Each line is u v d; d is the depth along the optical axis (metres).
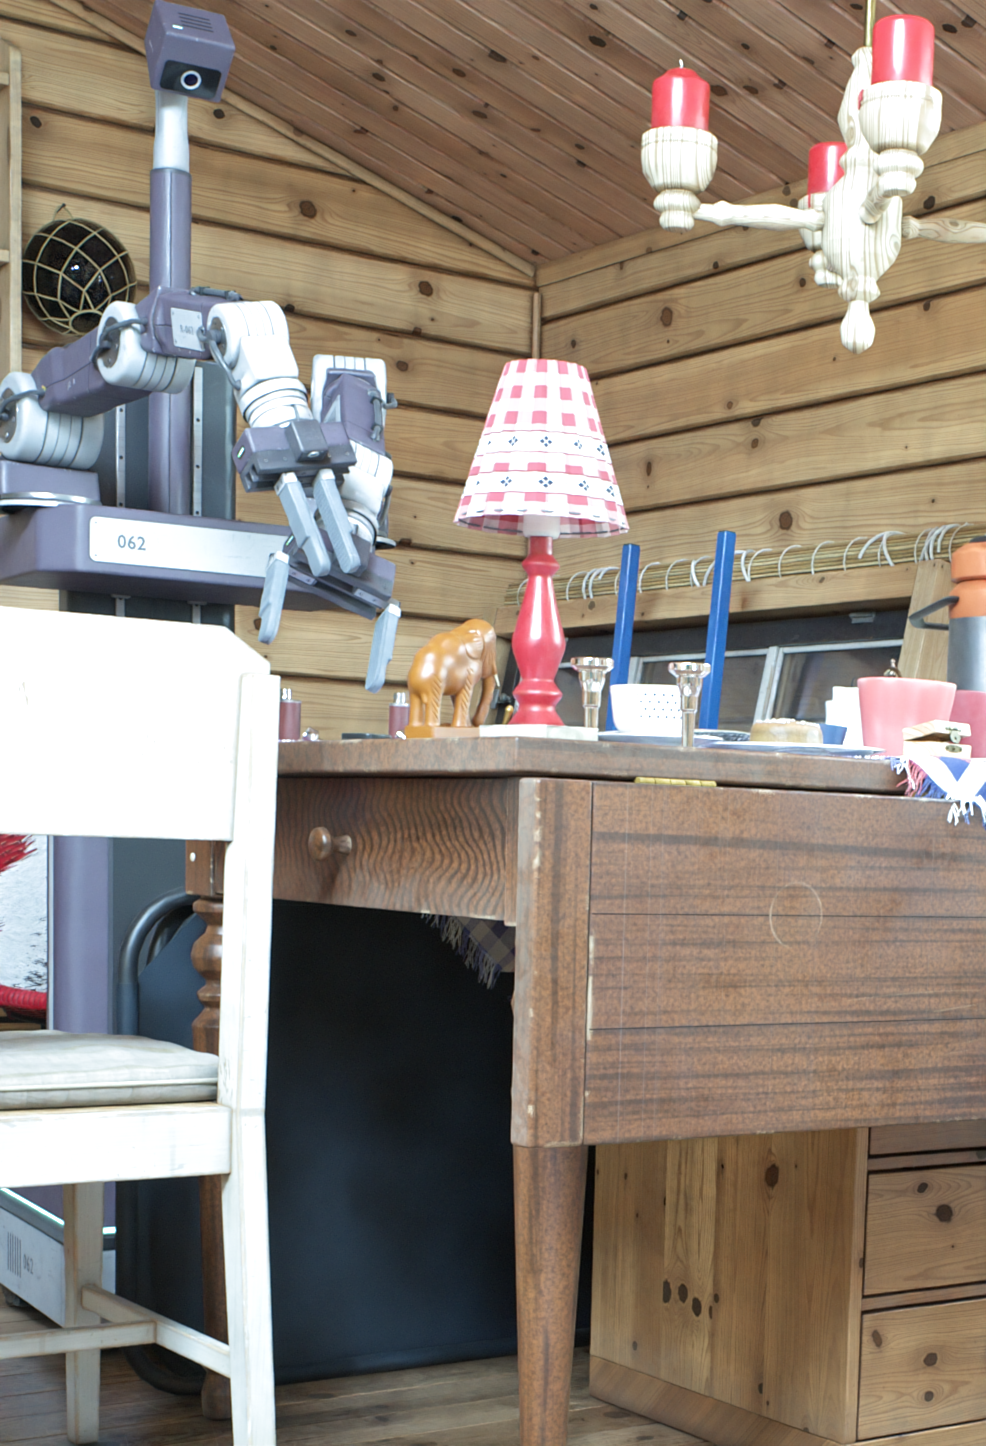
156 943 2.588
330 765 2.109
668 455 4.474
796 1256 2.398
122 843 3.047
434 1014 2.795
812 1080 2.042
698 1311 2.539
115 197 4.246
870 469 4.007
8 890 3.958
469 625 2.148
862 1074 2.077
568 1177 1.979
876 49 2.409
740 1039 1.987
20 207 3.985
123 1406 2.596
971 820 2.125
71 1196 2.397
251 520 4.478
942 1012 2.129
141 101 4.255
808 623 3.976
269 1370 2.100
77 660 1.944
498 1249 2.889
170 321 2.448
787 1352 2.416
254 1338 2.091
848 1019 2.060
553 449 2.305
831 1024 2.048
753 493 4.295
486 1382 2.771
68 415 2.744
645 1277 2.618
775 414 4.235
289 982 2.672
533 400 2.315
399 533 4.677
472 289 4.718
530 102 4.090
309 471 2.336
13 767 1.931
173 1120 2.054
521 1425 2.020
